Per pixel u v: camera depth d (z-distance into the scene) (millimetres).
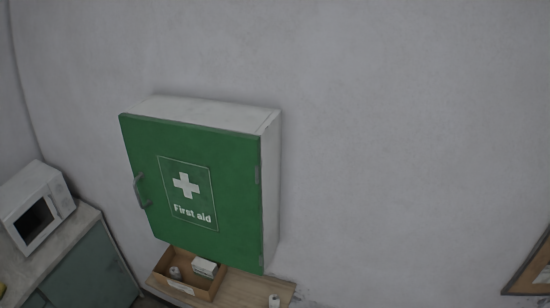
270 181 786
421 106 639
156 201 894
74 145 1253
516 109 536
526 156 573
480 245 757
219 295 1085
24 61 1117
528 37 441
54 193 1242
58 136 1287
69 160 1353
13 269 974
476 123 600
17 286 900
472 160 648
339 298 1113
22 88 1247
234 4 667
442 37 540
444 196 728
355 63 648
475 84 558
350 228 899
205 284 1123
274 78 737
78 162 1316
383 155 739
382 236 873
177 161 761
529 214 638
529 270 705
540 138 533
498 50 494
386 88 650
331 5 596
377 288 1008
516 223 670
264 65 728
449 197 724
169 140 733
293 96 745
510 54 484
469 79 559
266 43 696
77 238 1259
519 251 707
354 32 611
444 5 501
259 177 698
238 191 737
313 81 706
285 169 869
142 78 882
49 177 1228
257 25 678
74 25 871
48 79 1092
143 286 1846
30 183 1170
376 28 588
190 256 1223
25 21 969
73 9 834
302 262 1061
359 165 778
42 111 1248
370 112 695
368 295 1047
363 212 851
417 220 799
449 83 584
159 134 735
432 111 633
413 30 559
